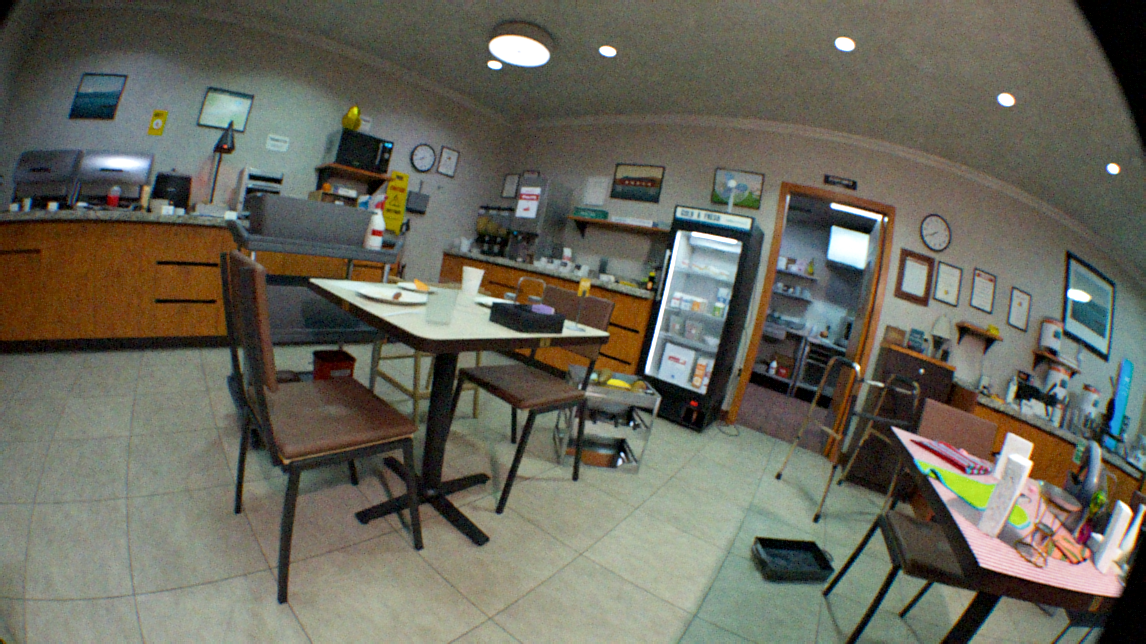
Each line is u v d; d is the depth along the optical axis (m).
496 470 1.739
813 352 5.047
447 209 4.213
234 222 1.083
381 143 2.916
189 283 1.884
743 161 2.952
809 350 5.086
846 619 0.906
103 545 0.495
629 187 3.641
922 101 1.375
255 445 1.307
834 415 2.721
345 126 2.834
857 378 1.592
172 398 1.388
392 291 1.178
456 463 1.718
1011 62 0.493
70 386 0.962
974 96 0.961
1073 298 0.951
